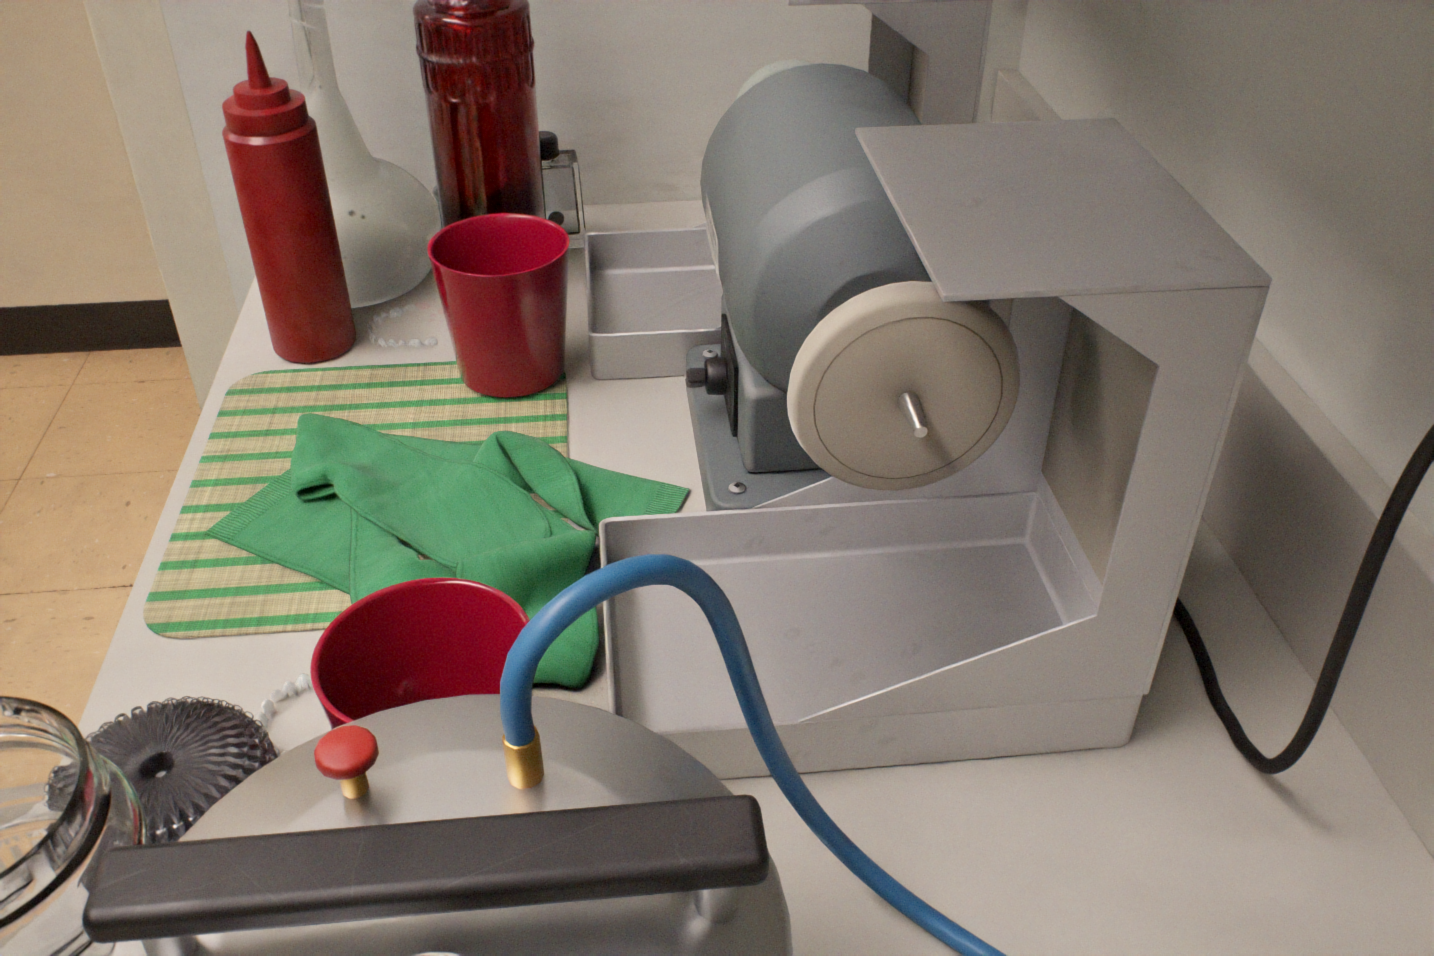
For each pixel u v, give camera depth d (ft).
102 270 7.958
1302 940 1.623
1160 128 2.528
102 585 6.407
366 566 2.140
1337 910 1.659
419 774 1.242
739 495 2.213
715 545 2.189
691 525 2.156
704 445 2.338
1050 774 1.840
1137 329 1.435
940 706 1.779
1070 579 2.063
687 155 3.366
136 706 1.790
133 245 7.882
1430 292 1.745
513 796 1.219
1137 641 1.742
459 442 2.490
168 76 3.102
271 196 2.508
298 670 2.005
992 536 2.244
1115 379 1.829
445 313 2.550
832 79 2.189
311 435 2.442
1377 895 1.677
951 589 2.149
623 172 3.376
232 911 1.013
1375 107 1.841
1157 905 1.664
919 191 1.598
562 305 2.568
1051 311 1.982
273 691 1.933
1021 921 1.644
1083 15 2.876
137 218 7.781
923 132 1.757
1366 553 1.474
